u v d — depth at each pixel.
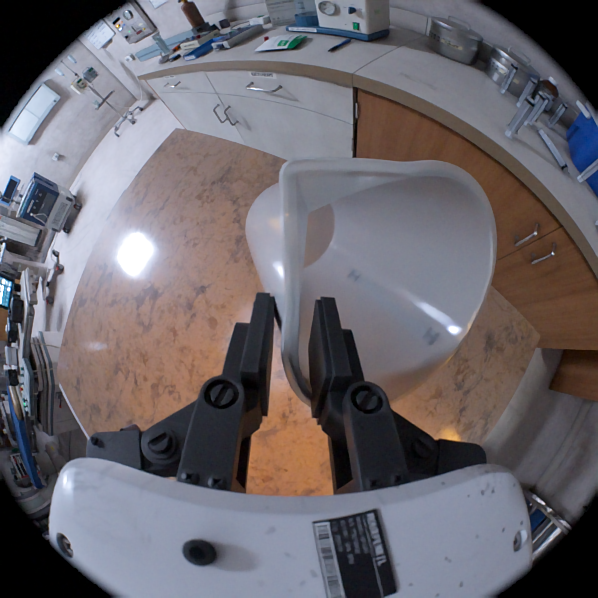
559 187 0.236
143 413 0.539
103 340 0.593
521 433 0.895
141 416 0.540
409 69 0.318
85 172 1.908
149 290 0.572
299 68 0.382
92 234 1.625
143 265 0.587
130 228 0.619
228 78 0.532
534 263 0.420
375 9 0.219
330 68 0.346
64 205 1.514
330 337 0.072
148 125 1.714
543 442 0.826
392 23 0.347
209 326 0.529
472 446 0.050
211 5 0.383
